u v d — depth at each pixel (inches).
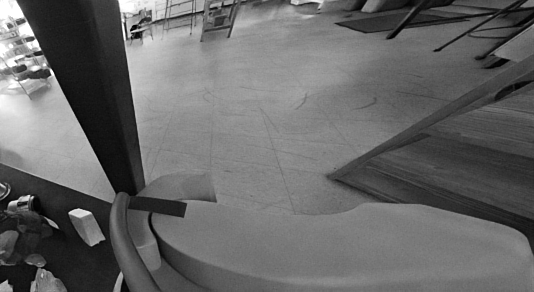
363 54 63.77
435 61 51.08
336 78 55.88
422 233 2.05
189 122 55.60
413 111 39.09
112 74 2.40
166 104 68.64
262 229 2.39
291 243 2.10
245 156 40.07
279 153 38.57
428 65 50.40
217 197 33.93
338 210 27.63
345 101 46.65
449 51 53.29
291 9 152.82
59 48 2.23
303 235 2.20
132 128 3.72
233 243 2.23
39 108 100.46
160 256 2.64
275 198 31.28
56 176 49.93
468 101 17.57
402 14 84.83
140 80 98.05
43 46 2.32
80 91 2.73
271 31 114.08
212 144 45.54
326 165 33.91
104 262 10.42
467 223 2.28
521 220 20.89
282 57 78.12
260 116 49.88
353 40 74.95
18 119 94.18
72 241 11.89
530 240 19.54
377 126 38.19
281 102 52.72
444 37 60.13
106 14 1.98
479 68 44.78
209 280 2.03
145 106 71.48
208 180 5.25
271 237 2.24
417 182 26.47
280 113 48.91
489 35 54.99
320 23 103.57
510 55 40.09
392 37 67.64
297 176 33.52
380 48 64.33
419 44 60.32
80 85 2.62
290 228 2.34
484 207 22.55
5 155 66.41
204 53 110.17
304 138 40.21
